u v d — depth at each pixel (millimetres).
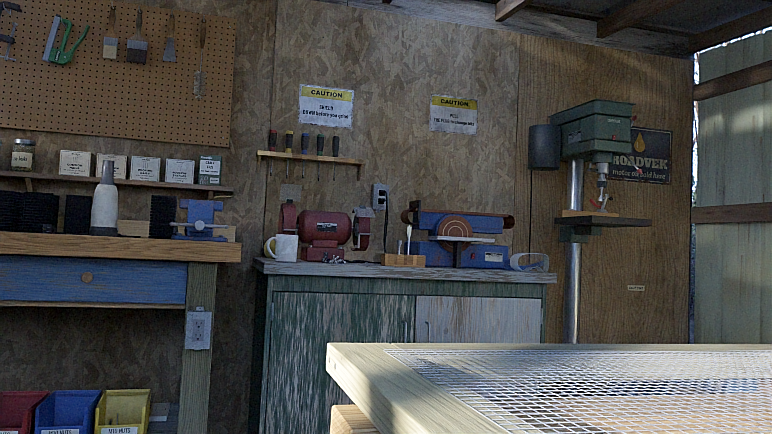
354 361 690
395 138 2844
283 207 2388
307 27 2751
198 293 1935
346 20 2803
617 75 3200
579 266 2868
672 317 3231
